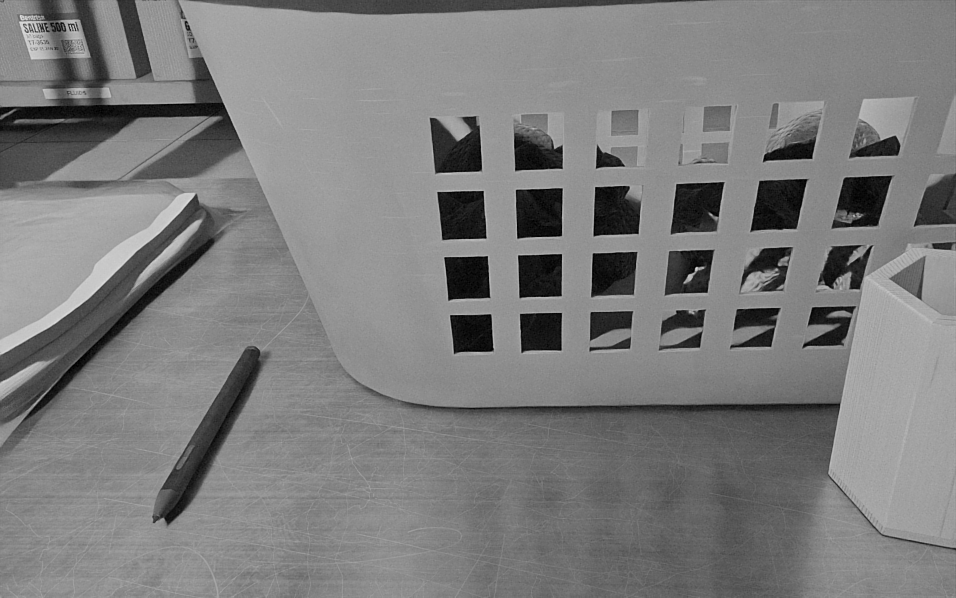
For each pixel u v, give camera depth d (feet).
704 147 4.878
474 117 2.026
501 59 1.030
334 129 1.099
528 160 1.641
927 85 1.039
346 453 1.323
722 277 1.224
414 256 1.215
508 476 1.253
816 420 1.350
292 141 1.140
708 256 1.722
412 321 1.296
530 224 1.875
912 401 1.015
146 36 5.476
